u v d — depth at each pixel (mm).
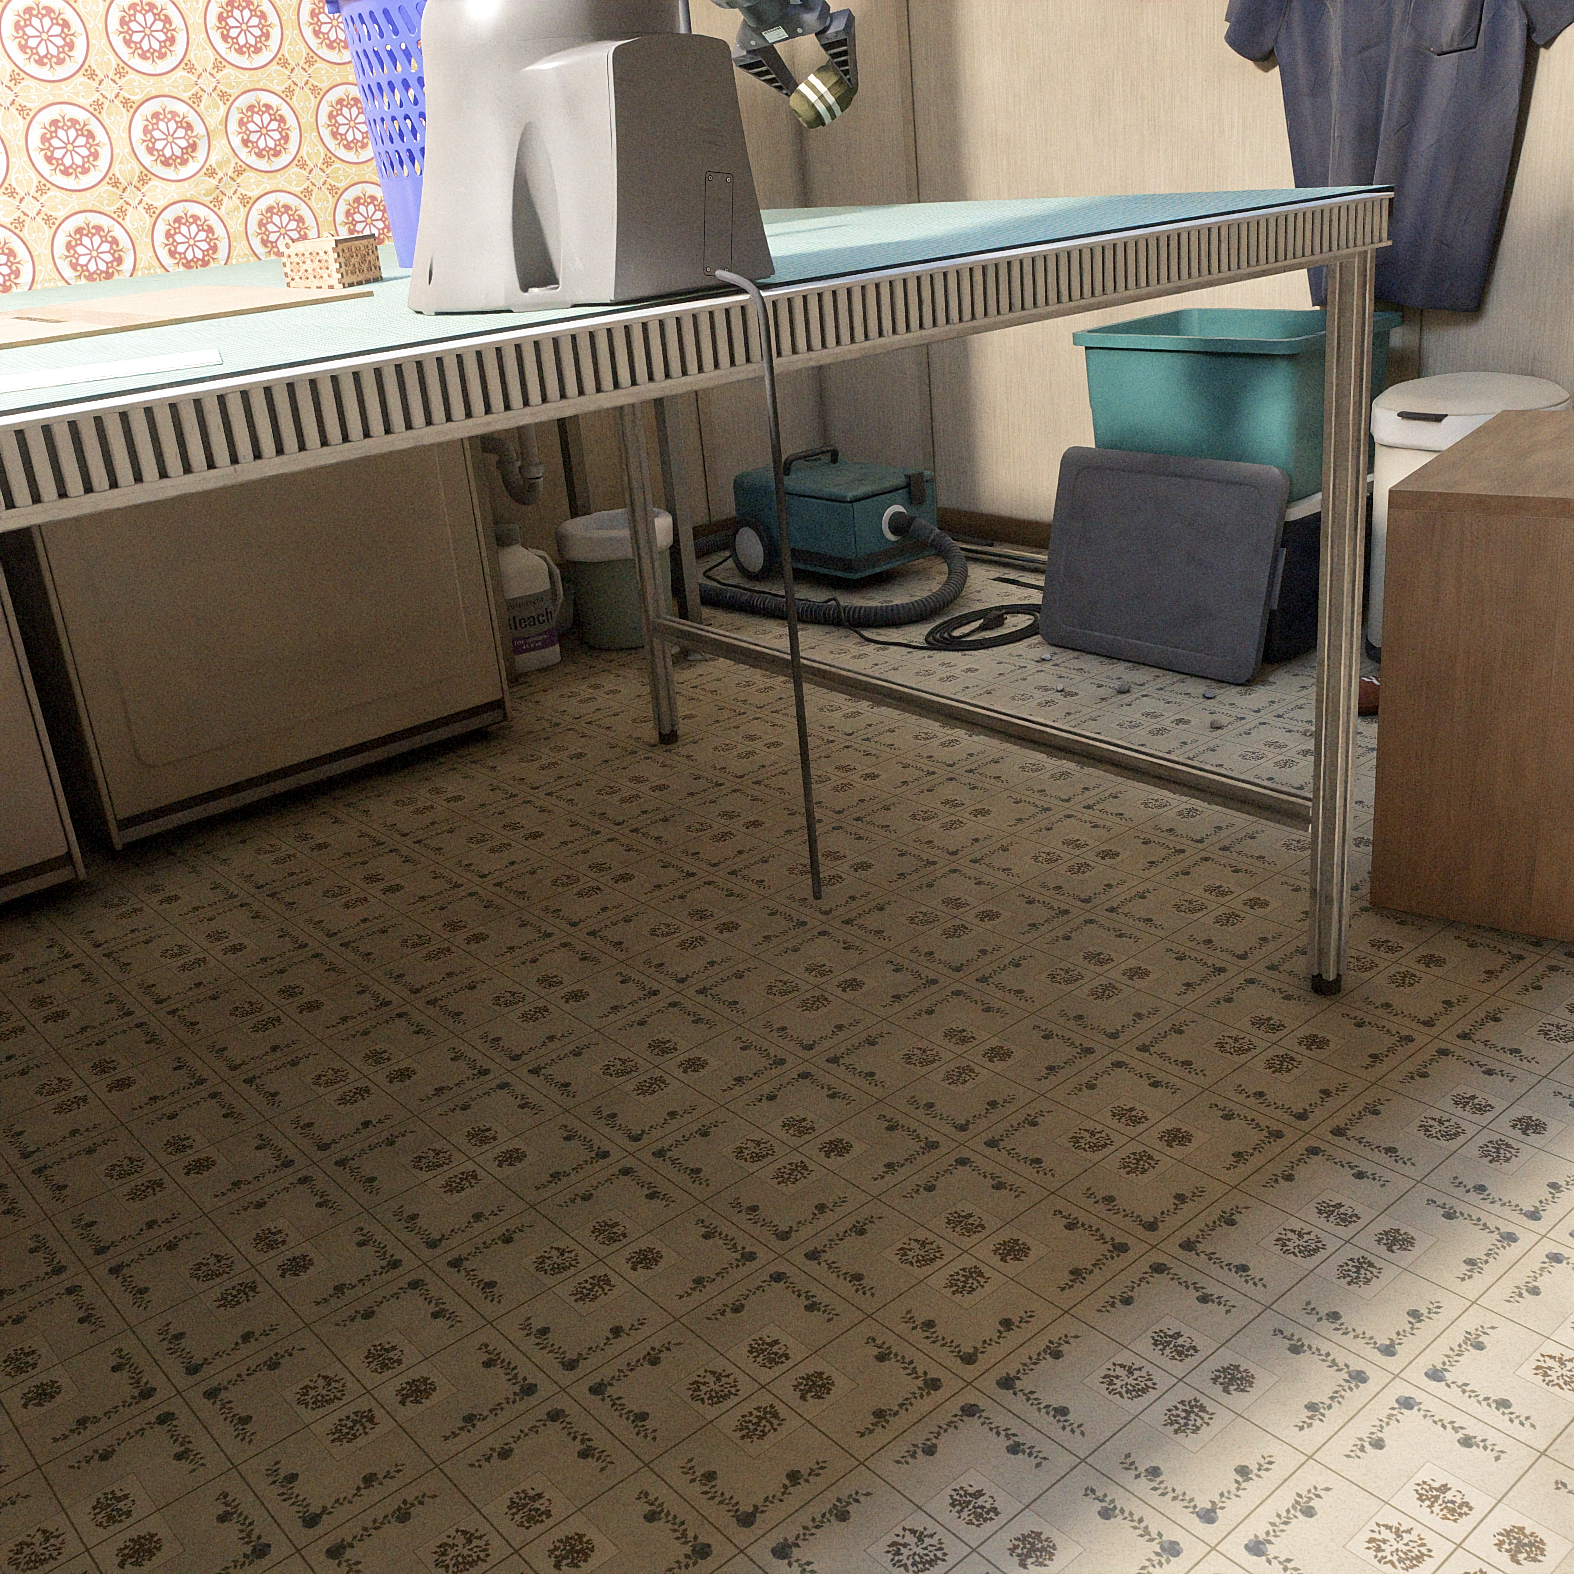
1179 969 1845
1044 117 3305
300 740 2547
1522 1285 1315
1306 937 1887
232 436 842
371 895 2234
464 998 1934
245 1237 1532
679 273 1027
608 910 2122
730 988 1898
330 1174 1617
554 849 2325
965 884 2099
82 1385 1358
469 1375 1330
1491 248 2675
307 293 1337
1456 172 2654
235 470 844
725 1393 1285
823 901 2090
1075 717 2635
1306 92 2822
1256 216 1308
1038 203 1692
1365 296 1499
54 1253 1534
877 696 2212
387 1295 1434
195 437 828
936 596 3216
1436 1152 1488
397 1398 1312
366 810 2534
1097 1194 1477
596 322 958
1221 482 2701
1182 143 3081
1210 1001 1773
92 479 802
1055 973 1862
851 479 3460
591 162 1000
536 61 1006
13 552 2324
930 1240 1438
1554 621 1709
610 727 2794
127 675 2346
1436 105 2630
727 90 1017
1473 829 1839
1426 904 1904
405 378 892
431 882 2256
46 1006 2011
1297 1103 1581
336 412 872
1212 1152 1520
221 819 2554
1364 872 2028
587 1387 1305
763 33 1789
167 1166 1655
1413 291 2743
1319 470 2712
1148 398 2794
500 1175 1589
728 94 1019
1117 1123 1577
